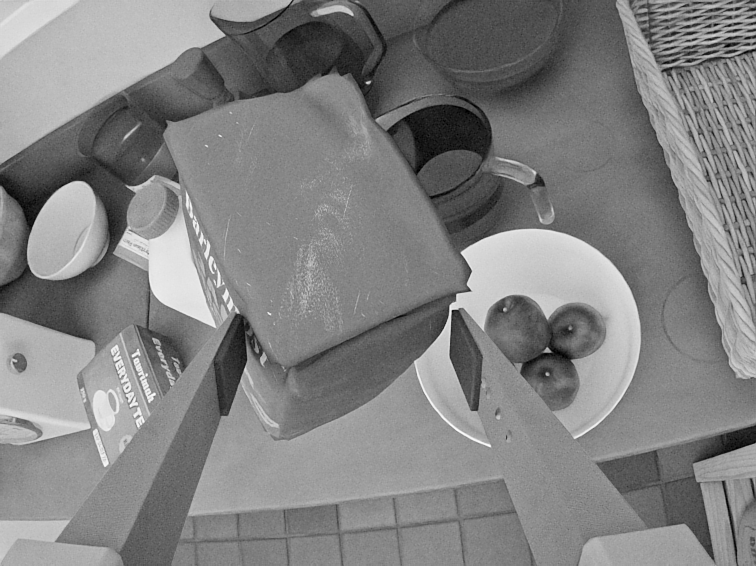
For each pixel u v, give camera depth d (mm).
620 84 545
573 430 420
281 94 157
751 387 408
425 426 514
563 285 489
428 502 1283
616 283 435
